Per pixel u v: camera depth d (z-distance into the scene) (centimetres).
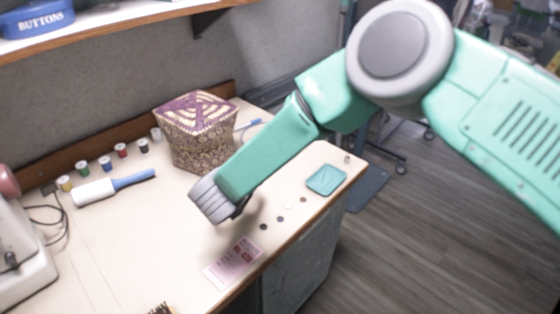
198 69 103.3
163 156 88.6
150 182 79.2
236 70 117.1
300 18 131.6
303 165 85.3
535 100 17.1
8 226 44.5
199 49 99.9
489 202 182.6
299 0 125.7
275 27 122.4
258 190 76.9
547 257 144.1
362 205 181.4
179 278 56.7
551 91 16.5
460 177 203.3
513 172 17.7
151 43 86.2
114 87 83.7
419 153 226.6
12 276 46.8
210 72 107.9
